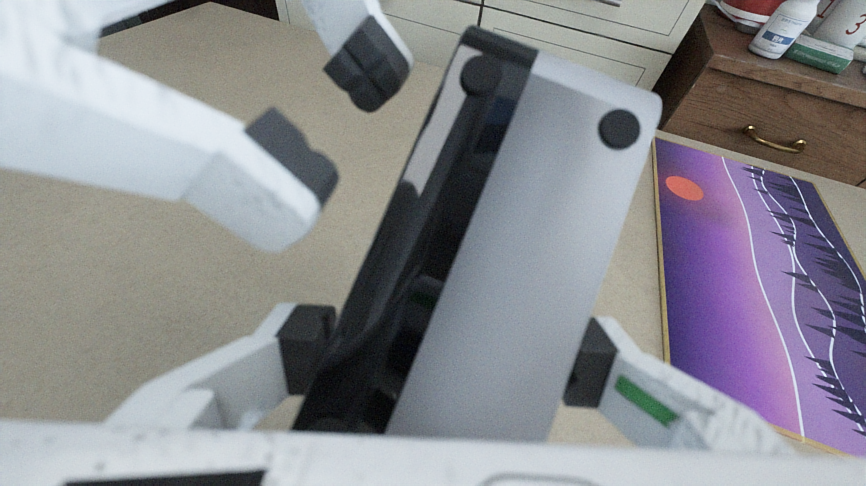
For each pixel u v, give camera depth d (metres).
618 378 0.078
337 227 0.384
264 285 0.329
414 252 0.080
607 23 0.735
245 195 0.056
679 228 0.443
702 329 0.349
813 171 0.726
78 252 0.329
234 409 0.073
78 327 0.285
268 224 0.060
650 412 0.073
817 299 0.392
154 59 0.568
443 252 0.080
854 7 0.676
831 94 0.623
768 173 0.550
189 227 0.362
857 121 0.645
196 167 0.051
